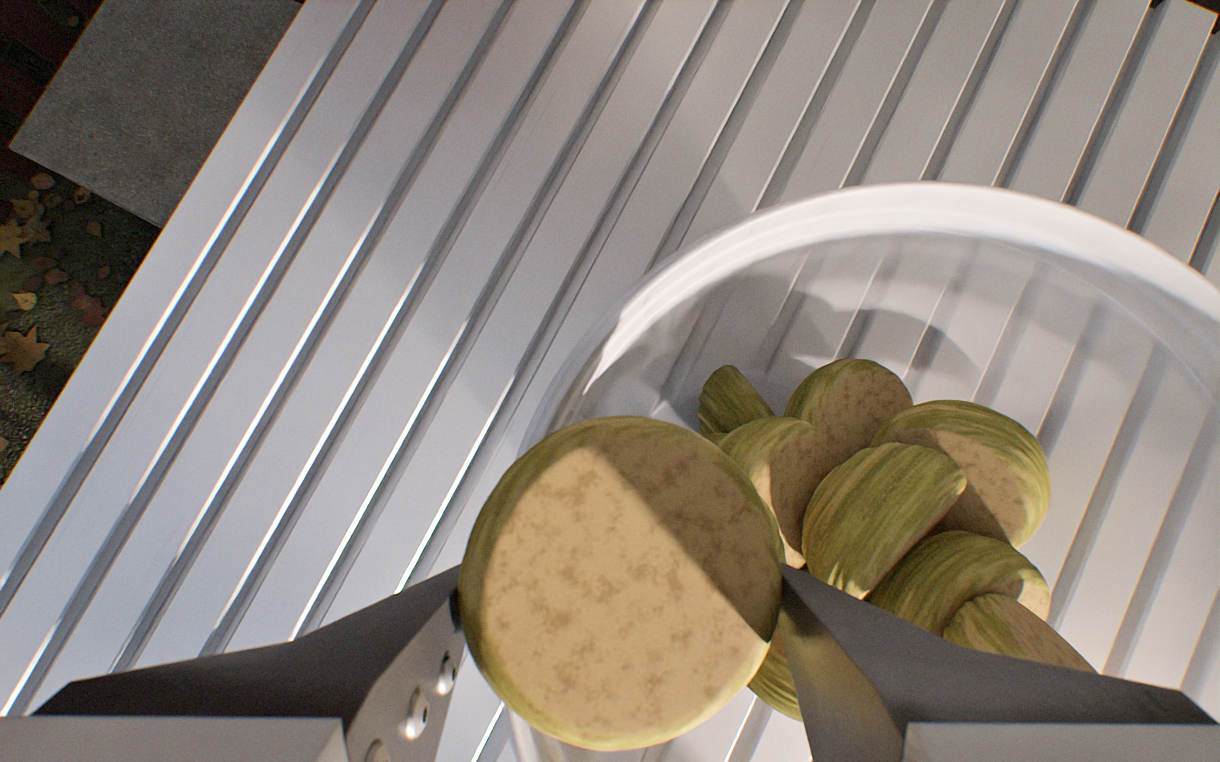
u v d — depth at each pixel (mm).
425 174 348
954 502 211
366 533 335
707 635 112
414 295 349
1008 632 158
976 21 356
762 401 266
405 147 350
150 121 1045
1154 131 347
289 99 354
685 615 112
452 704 312
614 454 113
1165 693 75
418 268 341
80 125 1046
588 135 350
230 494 339
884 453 197
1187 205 341
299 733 65
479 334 337
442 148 350
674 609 111
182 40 1063
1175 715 72
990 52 367
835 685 90
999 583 187
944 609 185
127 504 327
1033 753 63
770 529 119
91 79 1056
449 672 104
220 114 1046
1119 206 341
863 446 247
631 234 342
